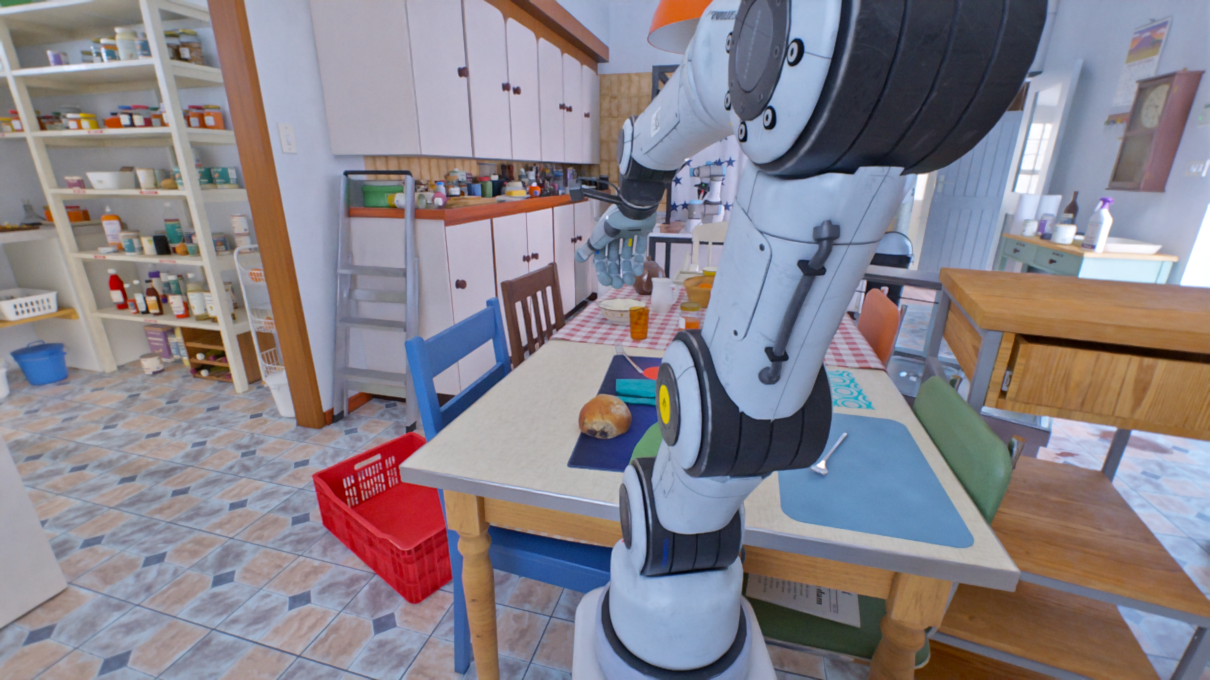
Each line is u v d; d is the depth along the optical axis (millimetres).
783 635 887
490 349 2928
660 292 1714
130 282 3236
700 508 451
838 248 256
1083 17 3415
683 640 546
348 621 1412
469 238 2594
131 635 1357
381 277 2531
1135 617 1432
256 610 1443
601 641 603
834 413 1021
